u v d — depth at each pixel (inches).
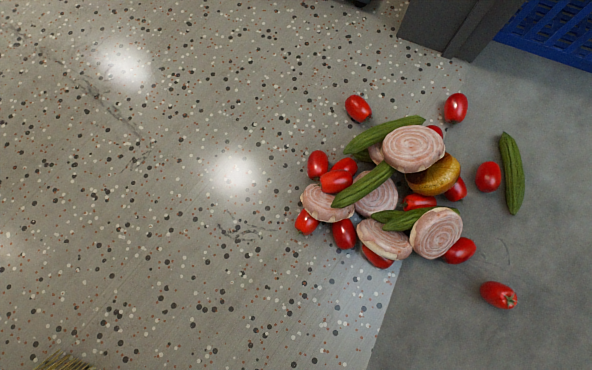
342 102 27.66
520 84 27.88
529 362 22.05
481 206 25.03
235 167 26.20
